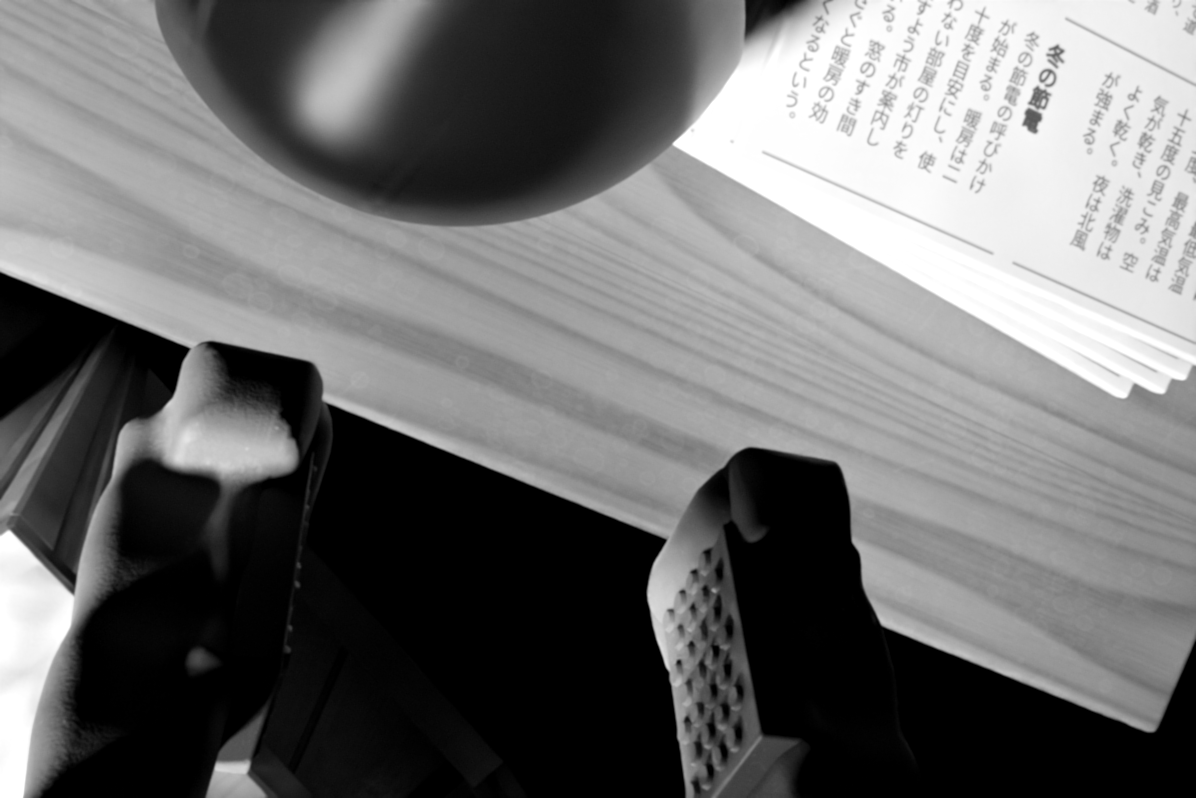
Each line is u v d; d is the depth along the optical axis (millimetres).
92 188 416
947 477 506
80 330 1268
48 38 408
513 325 456
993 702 1450
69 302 1263
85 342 1270
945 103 460
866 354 492
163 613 145
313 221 435
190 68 321
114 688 136
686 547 183
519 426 460
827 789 156
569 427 465
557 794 1443
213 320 429
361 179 318
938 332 499
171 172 421
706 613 177
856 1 448
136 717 135
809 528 173
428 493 1374
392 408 447
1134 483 529
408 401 449
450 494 1381
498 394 457
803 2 443
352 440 1347
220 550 149
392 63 276
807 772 157
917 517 505
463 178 311
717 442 480
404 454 649
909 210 460
